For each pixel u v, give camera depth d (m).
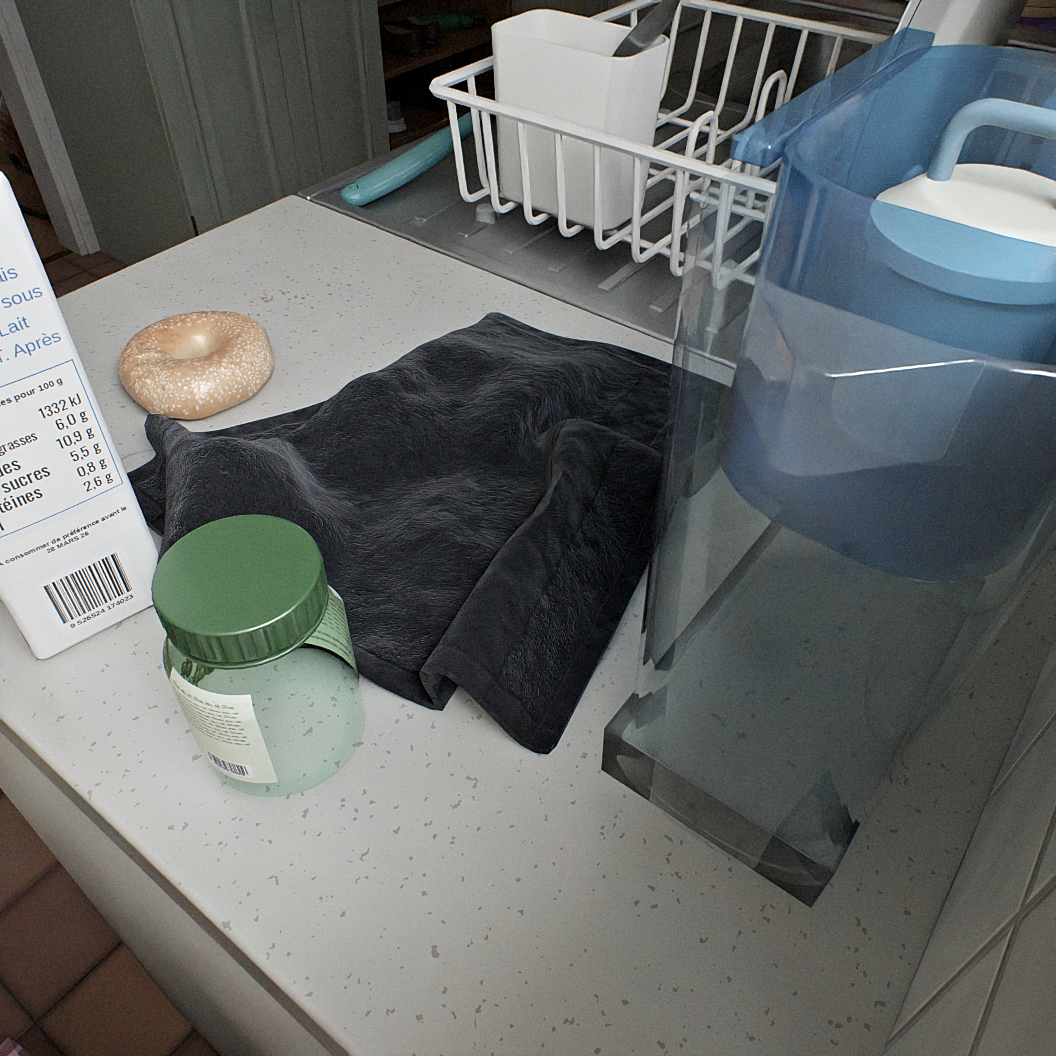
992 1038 0.169
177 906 0.344
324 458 0.436
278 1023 0.358
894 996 0.277
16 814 1.274
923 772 0.334
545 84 0.573
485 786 0.327
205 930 0.320
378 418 0.441
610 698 0.356
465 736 0.342
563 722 0.342
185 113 1.962
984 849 0.278
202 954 0.396
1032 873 0.205
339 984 0.278
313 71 2.191
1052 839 0.203
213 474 0.379
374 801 0.322
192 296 0.575
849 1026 0.271
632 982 0.279
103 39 1.911
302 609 0.271
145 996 1.104
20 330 0.284
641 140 0.589
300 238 0.635
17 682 0.357
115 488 0.339
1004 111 0.210
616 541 0.404
